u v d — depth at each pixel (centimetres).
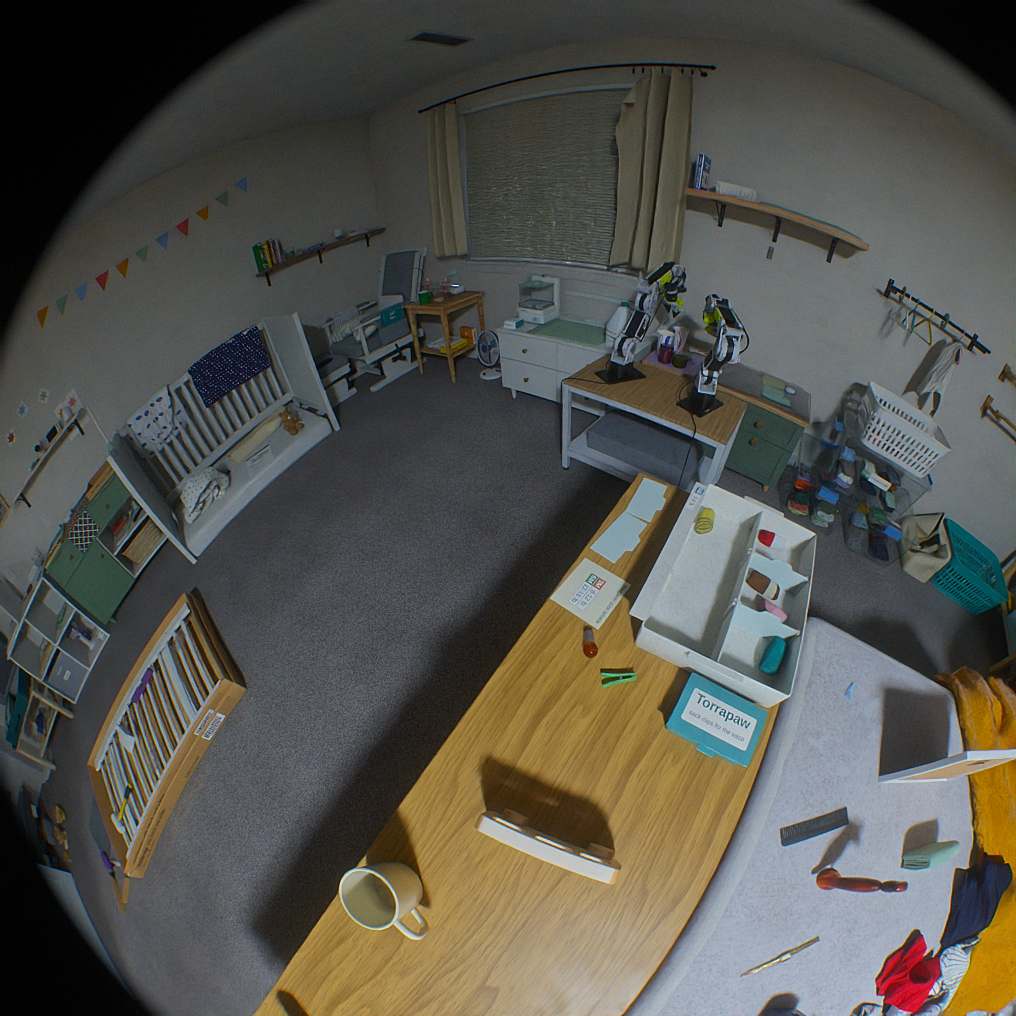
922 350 112.3
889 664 71.0
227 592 134.4
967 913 23.7
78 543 68.7
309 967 20.3
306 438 193.0
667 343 163.9
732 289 151.2
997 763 36.5
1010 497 117.6
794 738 62.2
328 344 233.1
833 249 100.9
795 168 83.6
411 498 175.1
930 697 64.7
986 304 70.3
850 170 69.1
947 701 63.5
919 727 60.5
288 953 49.1
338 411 229.5
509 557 156.4
